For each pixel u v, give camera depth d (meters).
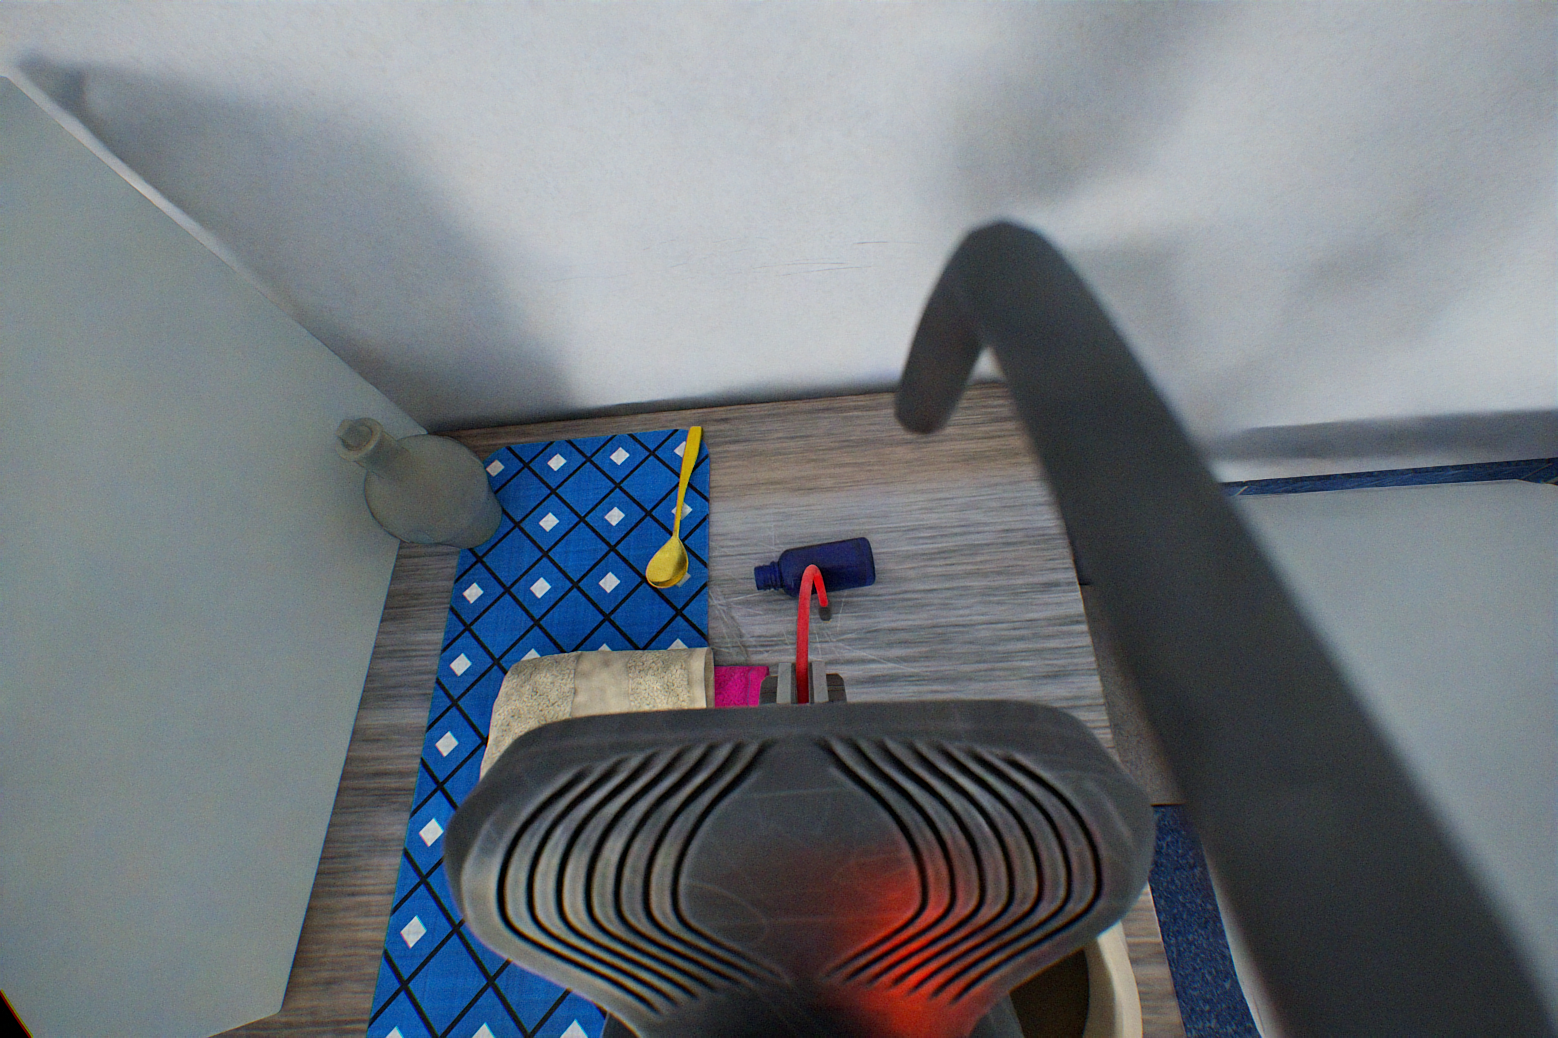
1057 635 0.416
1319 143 0.341
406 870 0.389
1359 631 0.513
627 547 0.469
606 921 0.078
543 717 0.389
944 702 0.093
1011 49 0.292
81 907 0.276
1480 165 0.358
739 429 0.509
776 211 0.367
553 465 0.507
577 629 0.446
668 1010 0.081
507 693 0.404
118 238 0.313
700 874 0.077
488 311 0.430
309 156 0.325
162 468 0.325
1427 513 0.545
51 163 0.287
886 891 0.077
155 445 0.322
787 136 0.326
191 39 0.275
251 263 0.385
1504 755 0.471
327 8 0.267
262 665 0.370
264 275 0.394
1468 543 0.532
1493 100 0.324
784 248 0.392
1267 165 0.352
